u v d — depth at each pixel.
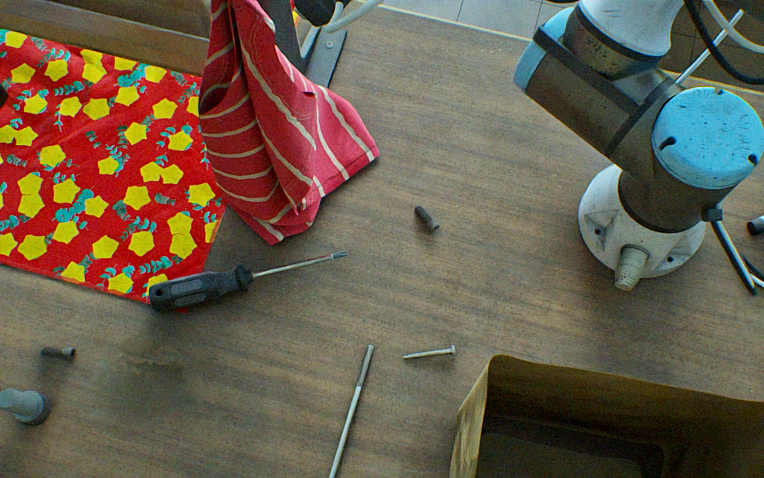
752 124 0.655
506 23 2.033
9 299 0.814
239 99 0.675
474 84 0.906
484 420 0.773
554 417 0.743
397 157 0.873
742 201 0.856
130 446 0.763
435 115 0.892
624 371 0.790
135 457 0.759
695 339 0.802
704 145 0.648
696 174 0.644
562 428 0.770
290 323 0.806
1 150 0.873
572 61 0.685
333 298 0.816
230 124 0.694
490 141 0.880
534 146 0.878
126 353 0.795
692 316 0.810
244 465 0.757
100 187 0.857
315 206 0.839
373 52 0.921
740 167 0.642
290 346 0.798
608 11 0.660
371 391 0.782
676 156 0.647
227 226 0.843
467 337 0.802
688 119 0.657
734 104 0.662
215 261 0.829
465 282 0.822
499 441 0.765
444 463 0.758
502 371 0.605
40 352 0.795
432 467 0.757
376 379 0.786
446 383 0.785
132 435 0.766
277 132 0.700
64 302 0.813
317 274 0.825
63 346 0.797
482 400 0.563
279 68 0.647
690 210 0.702
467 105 0.896
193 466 0.756
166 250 0.832
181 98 0.897
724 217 0.849
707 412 0.602
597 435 0.768
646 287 0.821
